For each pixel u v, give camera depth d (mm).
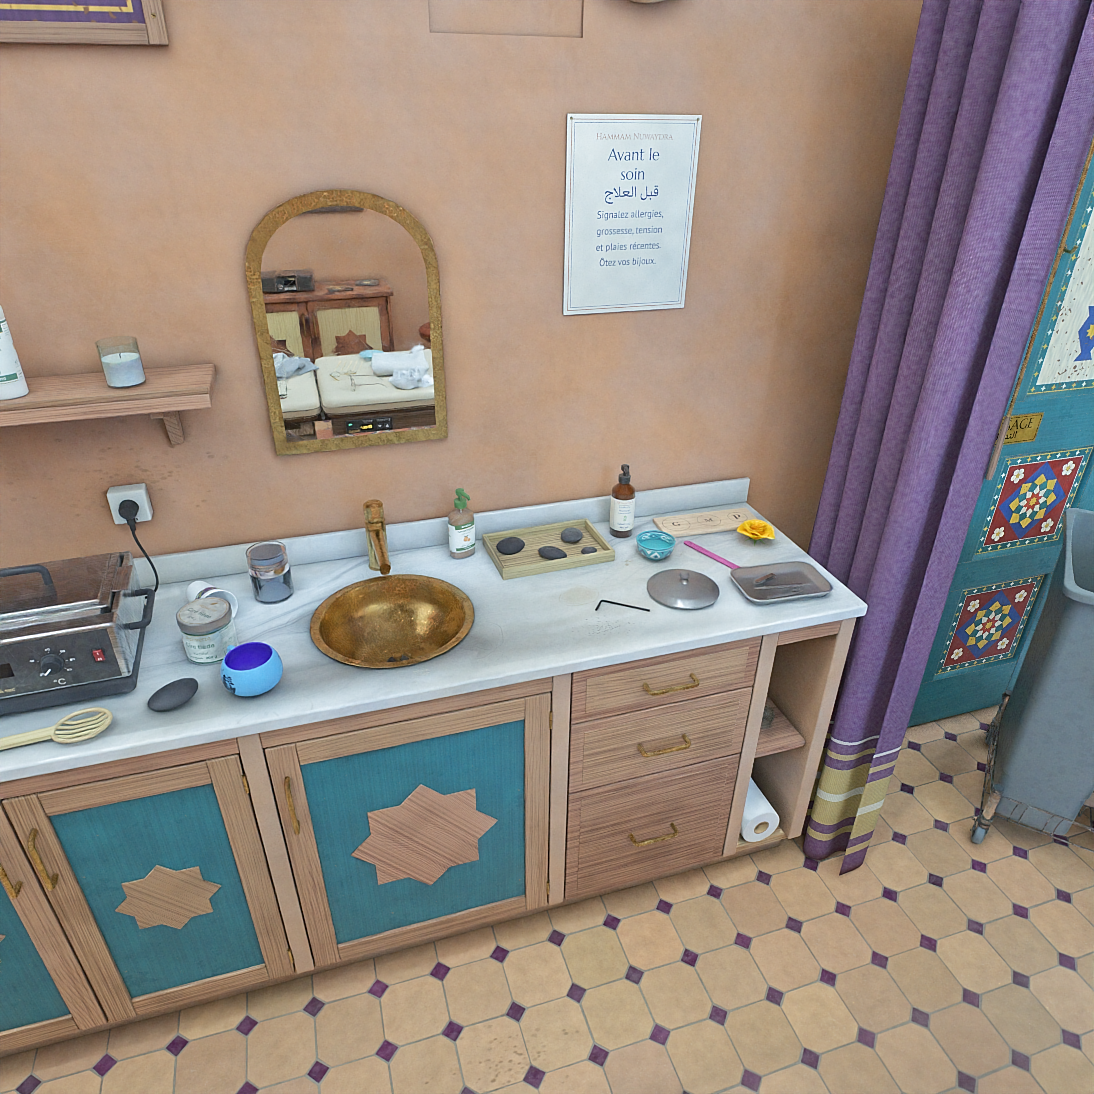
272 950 1708
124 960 1600
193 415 1635
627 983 1889
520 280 1708
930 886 2131
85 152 1364
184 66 1348
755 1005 1844
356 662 1535
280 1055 1734
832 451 1820
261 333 1580
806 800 2051
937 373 1496
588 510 2032
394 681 1494
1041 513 2357
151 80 1344
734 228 1798
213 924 1627
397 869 1710
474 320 1720
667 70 1590
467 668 1530
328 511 1832
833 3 1623
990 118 1348
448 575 1825
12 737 1329
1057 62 1241
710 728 1791
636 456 2017
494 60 1489
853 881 2143
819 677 1868
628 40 1542
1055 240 1373
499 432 1867
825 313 1982
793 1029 1798
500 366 1789
